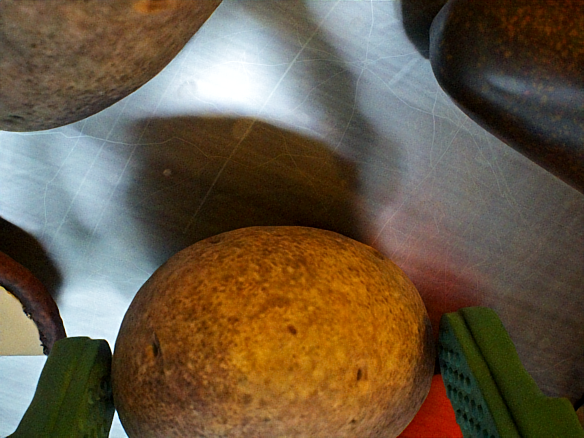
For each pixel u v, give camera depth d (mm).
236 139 157
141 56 94
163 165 156
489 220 185
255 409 118
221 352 118
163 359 120
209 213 165
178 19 91
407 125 165
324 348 122
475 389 121
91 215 159
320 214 172
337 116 160
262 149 160
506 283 198
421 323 145
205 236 168
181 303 122
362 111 161
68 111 100
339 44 151
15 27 81
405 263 186
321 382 121
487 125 141
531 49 128
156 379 120
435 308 197
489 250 190
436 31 139
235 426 118
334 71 154
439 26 138
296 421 121
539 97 130
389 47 154
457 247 187
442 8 139
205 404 117
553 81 128
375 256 152
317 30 148
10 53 85
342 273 132
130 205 160
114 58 91
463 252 189
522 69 129
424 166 172
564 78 127
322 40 150
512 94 131
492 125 139
